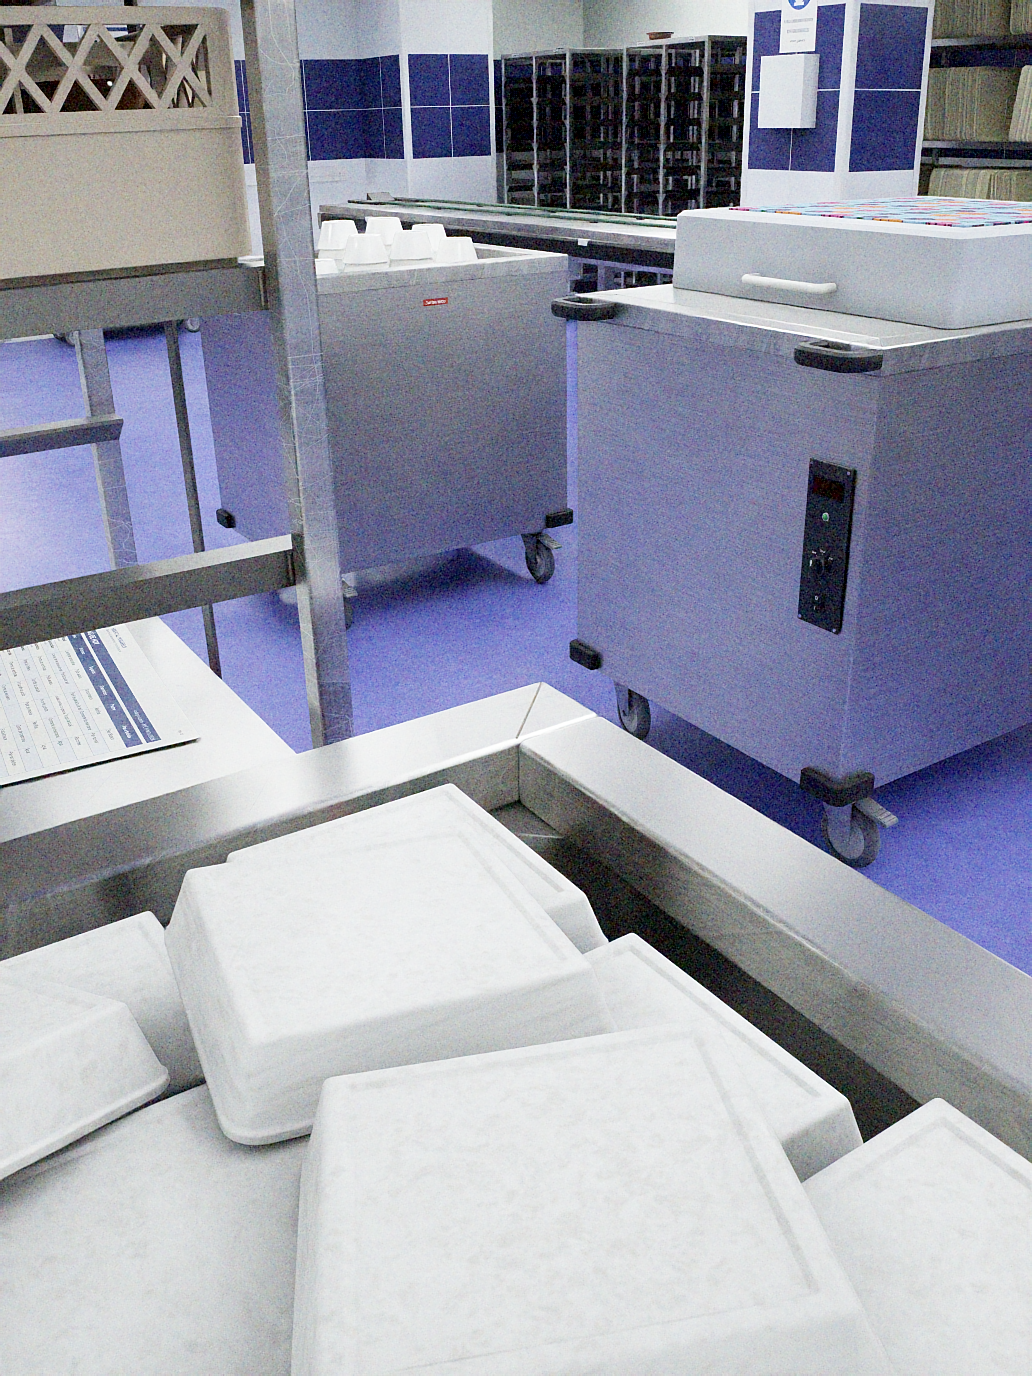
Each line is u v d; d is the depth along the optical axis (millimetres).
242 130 8196
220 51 687
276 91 681
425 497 3202
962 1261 302
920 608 1994
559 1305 257
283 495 3114
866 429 1796
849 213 2139
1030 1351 278
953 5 5516
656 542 2290
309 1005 375
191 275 717
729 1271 262
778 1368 244
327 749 698
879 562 1895
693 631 2263
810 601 1977
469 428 3202
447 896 439
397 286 2946
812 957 527
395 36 7971
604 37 9129
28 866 593
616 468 2336
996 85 5591
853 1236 310
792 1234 268
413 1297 263
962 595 2047
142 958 489
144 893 604
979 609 2088
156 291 709
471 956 403
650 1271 264
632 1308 255
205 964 406
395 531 3188
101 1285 317
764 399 1958
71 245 680
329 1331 255
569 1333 250
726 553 2130
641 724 2574
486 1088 332
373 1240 281
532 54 7611
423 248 3147
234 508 3456
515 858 525
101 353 1191
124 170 681
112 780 884
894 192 5345
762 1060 409
